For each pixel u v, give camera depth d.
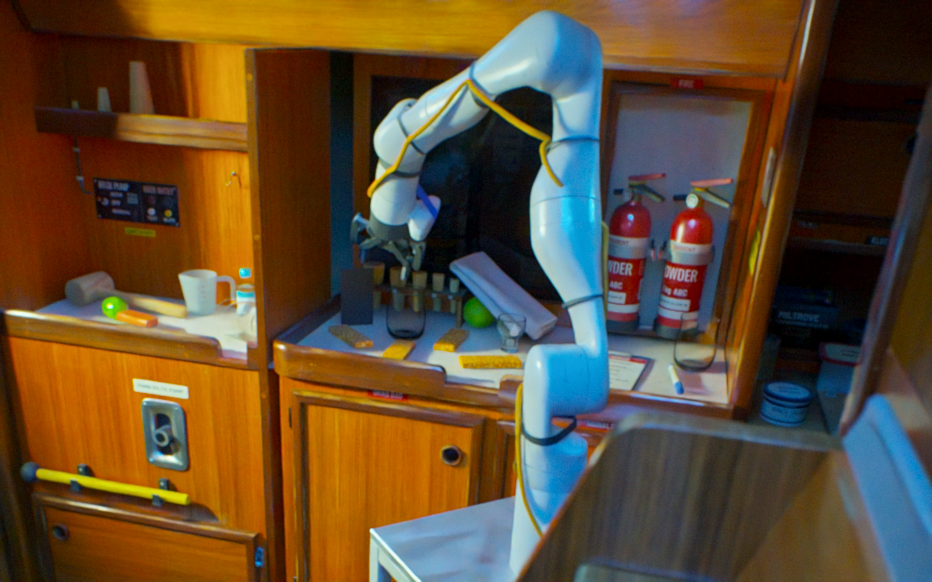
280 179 1.641
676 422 0.537
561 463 1.185
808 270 2.056
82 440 1.907
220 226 1.974
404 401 1.674
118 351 1.788
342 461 1.749
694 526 0.554
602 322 1.153
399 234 1.567
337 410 1.703
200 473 1.864
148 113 1.837
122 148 1.955
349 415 1.701
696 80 1.685
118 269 2.085
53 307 1.979
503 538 1.374
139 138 1.814
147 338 1.758
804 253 2.047
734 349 1.665
